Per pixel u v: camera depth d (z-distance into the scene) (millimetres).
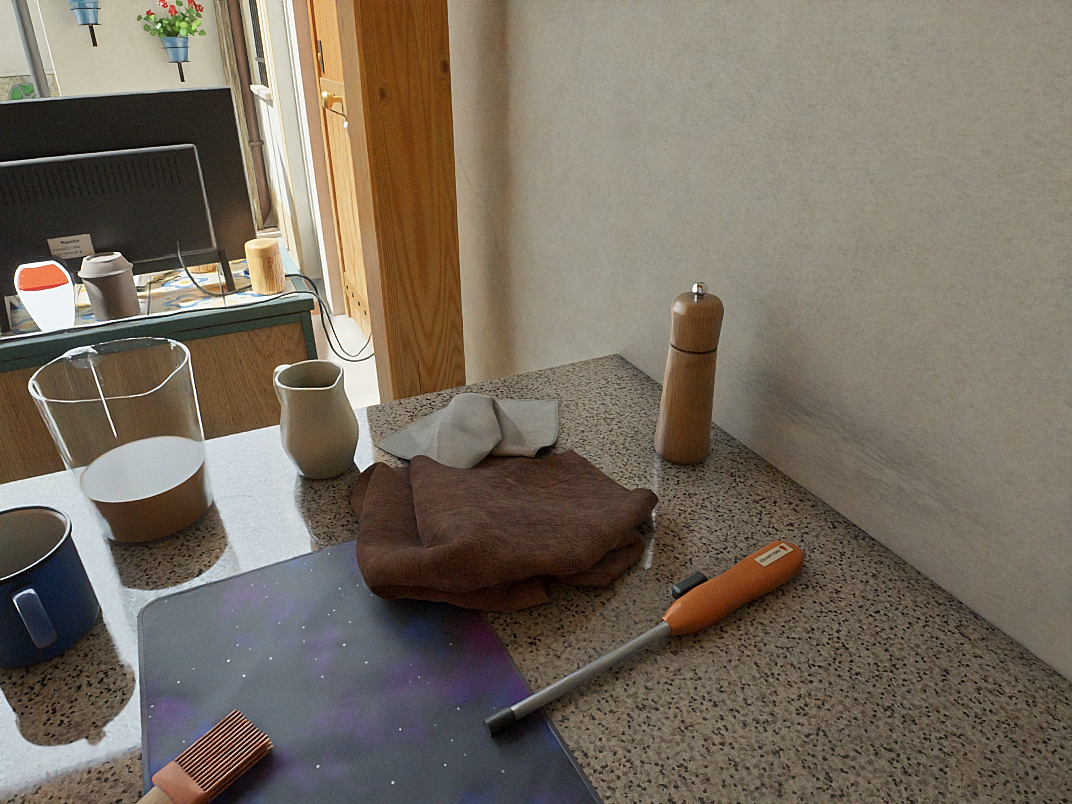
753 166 621
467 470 637
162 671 452
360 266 2795
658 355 829
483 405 709
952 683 446
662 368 827
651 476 662
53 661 458
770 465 679
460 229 1379
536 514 546
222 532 585
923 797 377
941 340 488
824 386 600
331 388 607
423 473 616
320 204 3029
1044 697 434
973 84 427
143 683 443
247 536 580
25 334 1177
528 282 1131
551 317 1079
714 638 484
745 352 685
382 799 377
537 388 824
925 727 417
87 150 1189
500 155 1126
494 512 535
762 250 634
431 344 1213
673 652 473
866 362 553
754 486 648
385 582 492
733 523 599
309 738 411
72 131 1166
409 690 443
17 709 423
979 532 490
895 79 476
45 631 417
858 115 510
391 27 963
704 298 621
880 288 526
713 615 485
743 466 677
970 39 422
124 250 1266
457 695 440
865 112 504
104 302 1208
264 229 4854
